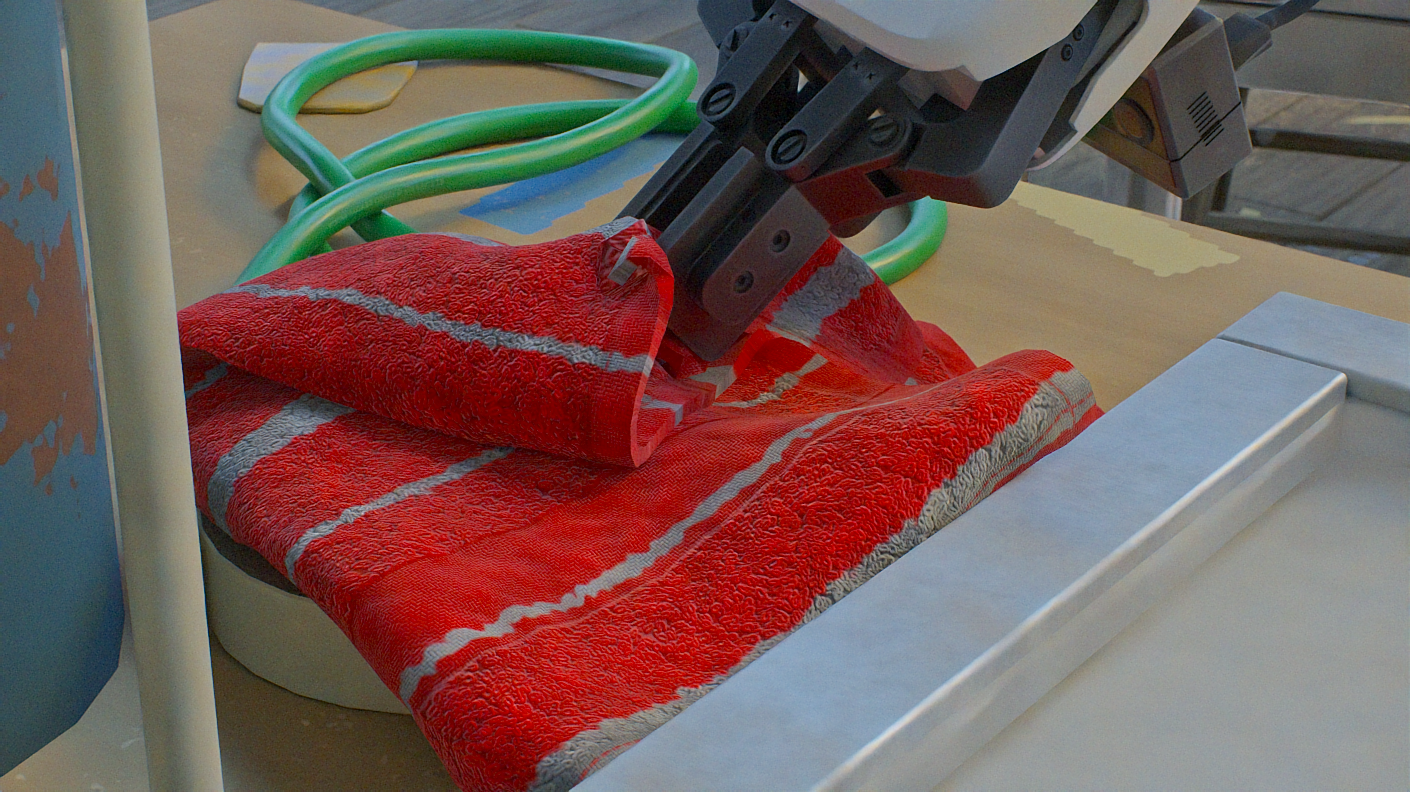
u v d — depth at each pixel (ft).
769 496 1.721
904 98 1.826
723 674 1.635
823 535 1.700
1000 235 2.526
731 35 1.947
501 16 12.870
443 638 1.585
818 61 1.915
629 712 1.577
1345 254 10.070
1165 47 1.963
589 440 1.735
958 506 1.734
